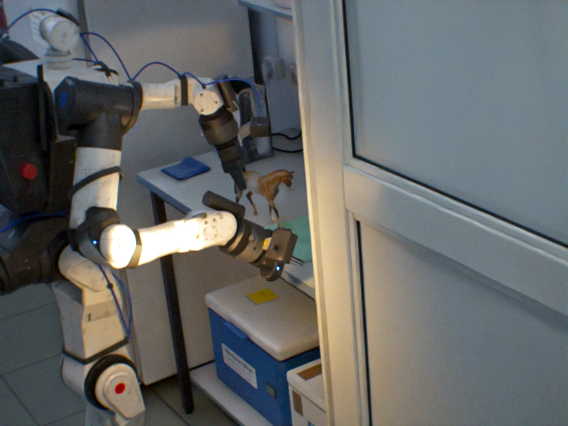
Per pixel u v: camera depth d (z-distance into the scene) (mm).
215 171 3249
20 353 4049
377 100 1910
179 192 3126
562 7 1486
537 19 1533
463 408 1967
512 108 1633
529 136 1620
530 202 1662
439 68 1745
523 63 1584
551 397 1752
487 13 1614
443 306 1926
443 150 1800
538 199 1645
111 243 2192
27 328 4219
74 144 2333
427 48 1755
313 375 3031
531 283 1686
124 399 2643
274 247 2376
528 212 1672
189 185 3167
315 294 2538
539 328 1728
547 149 1597
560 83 1534
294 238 2399
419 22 1751
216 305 3375
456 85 1723
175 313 3454
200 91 2739
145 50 3328
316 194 2237
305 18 1983
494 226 1729
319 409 2952
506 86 1629
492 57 1635
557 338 1698
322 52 1971
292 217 2910
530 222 1675
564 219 1610
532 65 1570
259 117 2815
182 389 3569
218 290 3446
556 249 1625
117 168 2204
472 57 1672
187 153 3520
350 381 2242
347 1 1894
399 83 1843
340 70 1952
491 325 1828
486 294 1815
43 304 4390
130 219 3483
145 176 3259
